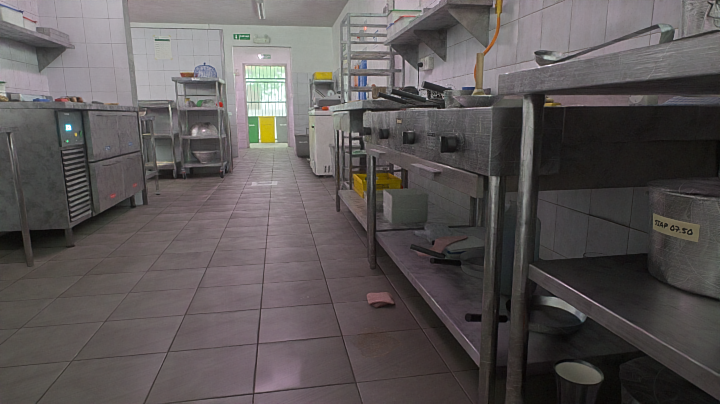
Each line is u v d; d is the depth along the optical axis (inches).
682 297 28.16
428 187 137.46
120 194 137.64
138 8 282.09
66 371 56.67
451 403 49.69
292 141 464.52
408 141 55.56
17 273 92.75
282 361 58.52
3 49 127.26
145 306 75.96
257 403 50.00
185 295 80.49
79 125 115.10
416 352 60.43
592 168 40.68
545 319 51.64
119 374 55.90
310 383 53.65
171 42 239.44
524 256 34.65
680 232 28.55
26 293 82.09
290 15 305.64
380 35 146.55
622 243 59.97
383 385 53.12
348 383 53.68
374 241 91.79
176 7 280.43
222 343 63.31
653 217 30.86
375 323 68.97
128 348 62.18
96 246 111.72
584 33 65.53
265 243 112.98
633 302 27.48
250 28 337.46
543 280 32.93
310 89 351.26
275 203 164.76
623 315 25.73
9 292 82.64
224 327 68.12
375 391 51.98
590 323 50.90
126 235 121.90
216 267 95.31
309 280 87.27
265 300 77.97
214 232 124.20
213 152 237.01
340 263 97.14
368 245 96.43
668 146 41.62
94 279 88.89
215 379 54.65
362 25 160.58
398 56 164.38
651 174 41.87
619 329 25.63
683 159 42.17
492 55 93.47
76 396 51.56
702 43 17.79
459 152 42.18
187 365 57.79
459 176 42.63
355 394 51.45
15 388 53.20
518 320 35.73
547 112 36.37
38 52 144.76
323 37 347.72
